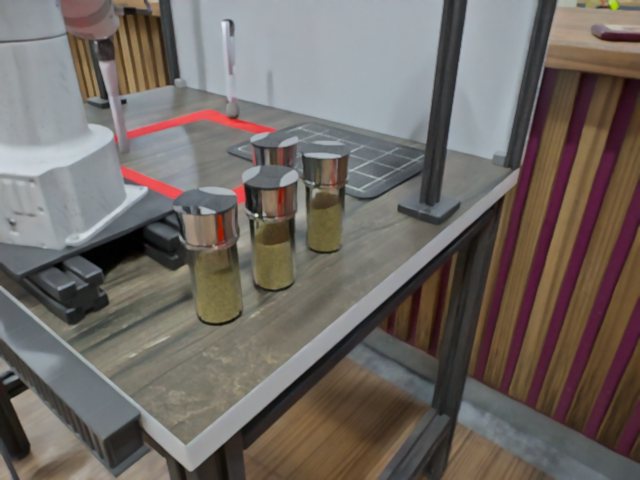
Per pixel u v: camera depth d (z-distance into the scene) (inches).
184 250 19.89
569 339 40.06
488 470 44.92
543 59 26.76
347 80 35.55
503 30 27.65
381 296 19.74
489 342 46.40
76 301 16.75
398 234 22.64
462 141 31.81
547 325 40.88
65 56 17.52
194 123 37.19
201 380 14.81
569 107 33.44
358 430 48.59
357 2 32.63
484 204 26.73
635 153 31.94
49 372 15.20
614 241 34.88
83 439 14.83
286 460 45.65
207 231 14.87
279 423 49.25
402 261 20.64
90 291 17.06
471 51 29.22
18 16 15.77
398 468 35.82
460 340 35.58
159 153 31.56
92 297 17.20
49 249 17.80
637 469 42.10
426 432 38.54
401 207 24.34
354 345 20.15
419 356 54.07
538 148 36.59
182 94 44.81
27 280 18.14
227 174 28.64
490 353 45.83
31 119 17.25
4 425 43.05
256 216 16.92
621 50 28.88
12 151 17.72
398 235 22.56
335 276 19.64
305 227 23.15
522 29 27.02
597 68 29.97
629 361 37.55
